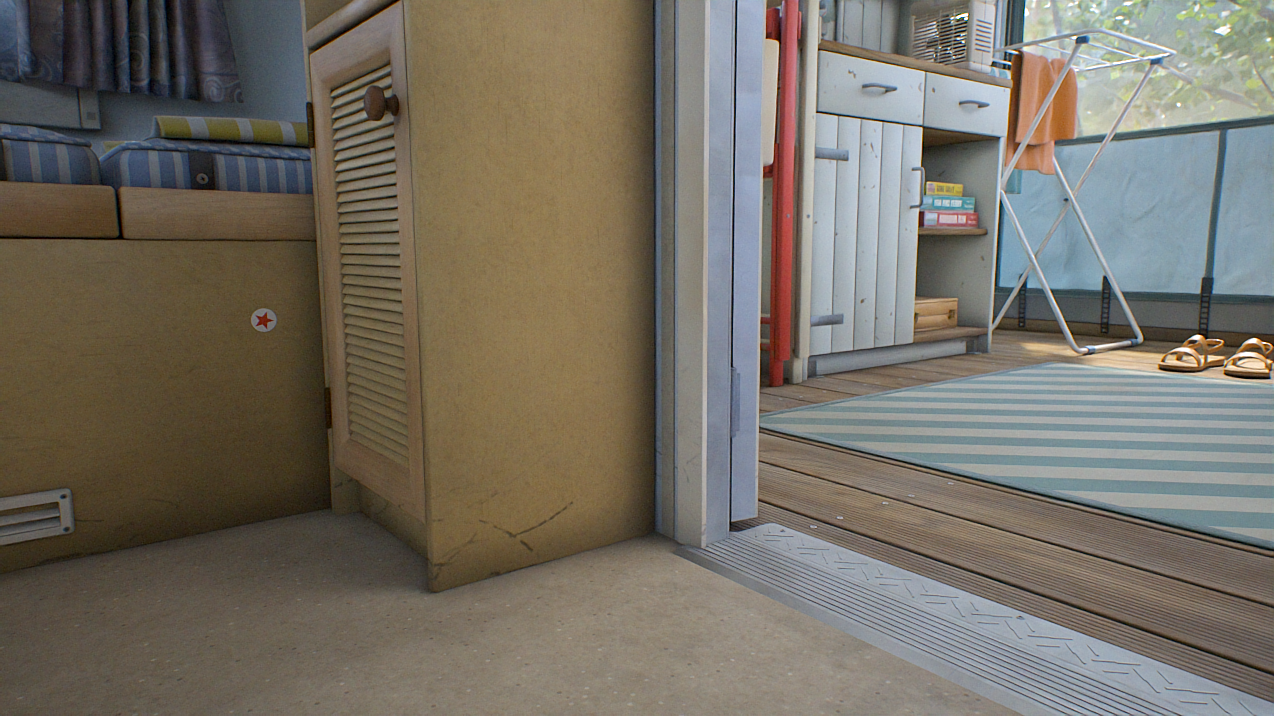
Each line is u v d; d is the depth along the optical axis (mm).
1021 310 3246
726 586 823
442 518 806
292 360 1028
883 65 2104
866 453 1344
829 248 2057
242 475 1007
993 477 1195
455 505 813
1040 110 2500
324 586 830
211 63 1489
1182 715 596
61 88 1405
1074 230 3065
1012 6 3172
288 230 1007
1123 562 894
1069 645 699
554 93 833
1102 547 935
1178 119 29452
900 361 2373
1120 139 2926
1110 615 766
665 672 658
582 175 863
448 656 687
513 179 815
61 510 895
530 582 834
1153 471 1230
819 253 2036
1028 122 2651
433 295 776
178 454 963
